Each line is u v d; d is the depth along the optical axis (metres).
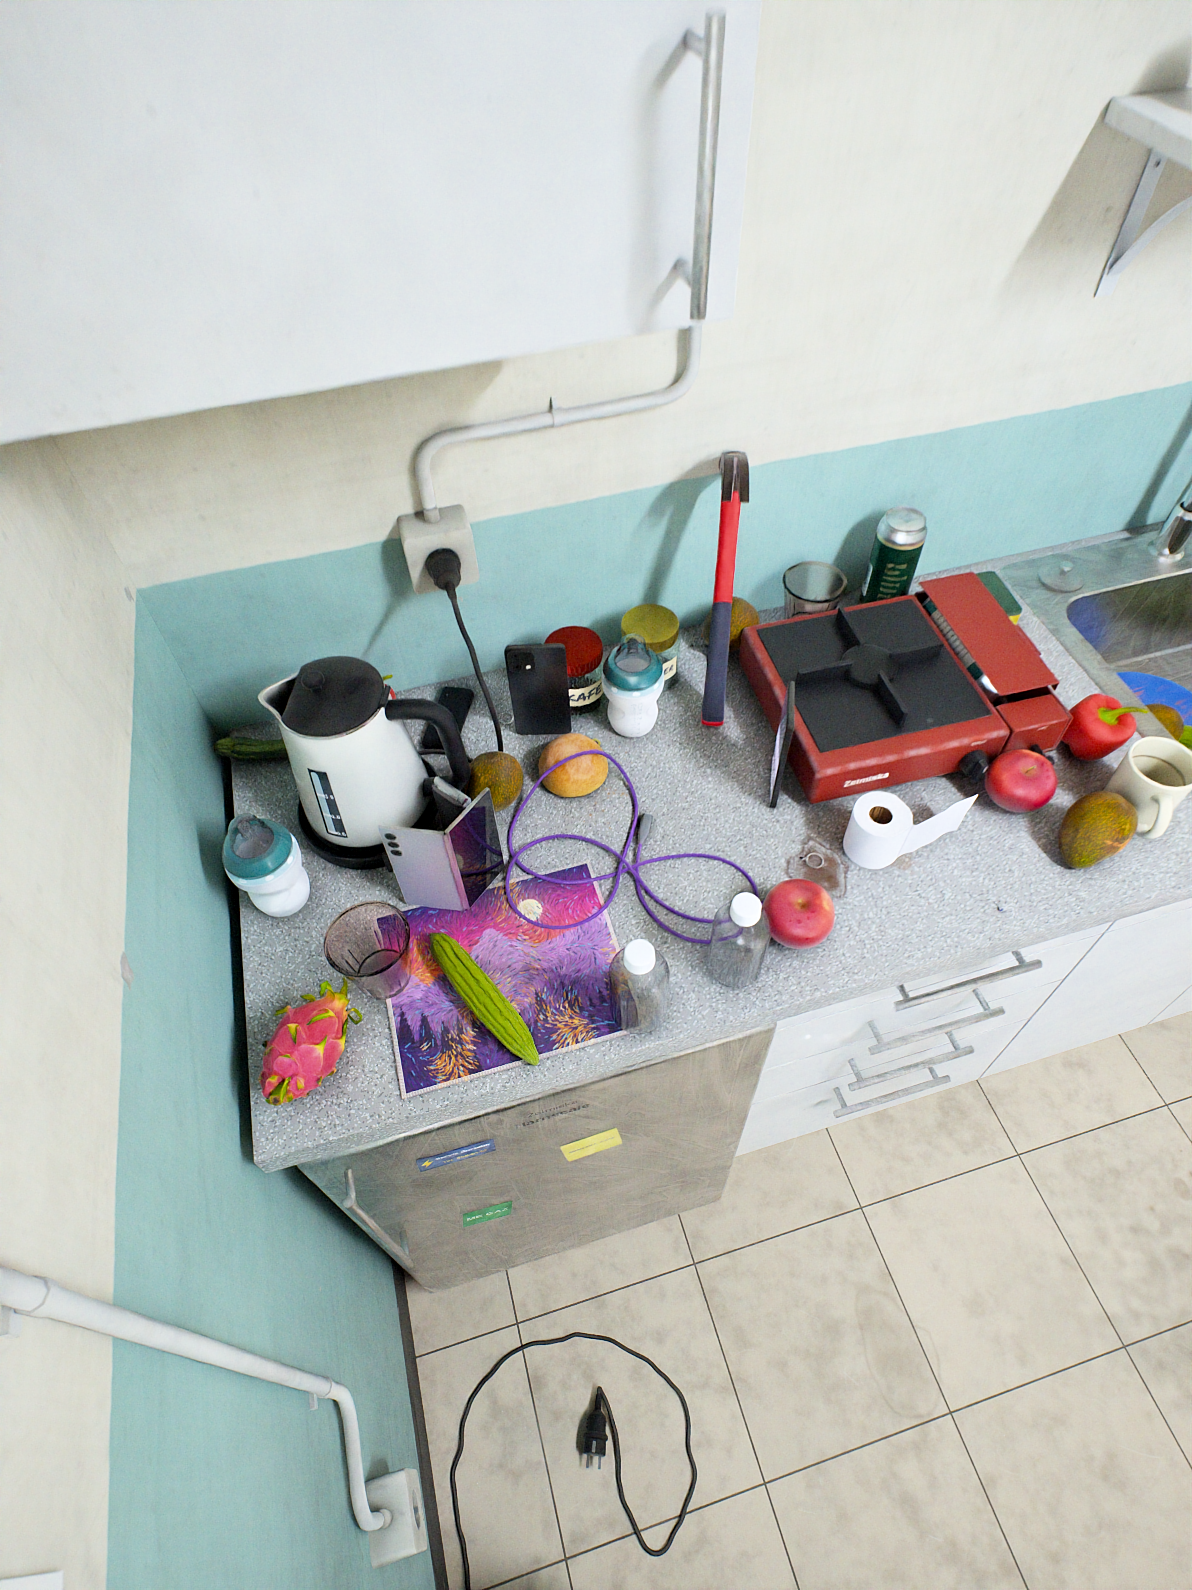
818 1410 1.511
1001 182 0.978
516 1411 1.520
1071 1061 1.857
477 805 0.973
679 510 1.191
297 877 1.034
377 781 1.029
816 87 0.857
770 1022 1.018
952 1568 1.387
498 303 0.631
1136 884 1.072
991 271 1.055
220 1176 0.860
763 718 1.245
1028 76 0.903
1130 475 1.383
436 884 1.028
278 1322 0.921
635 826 1.135
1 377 0.579
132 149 0.511
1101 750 1.144
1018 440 1.265
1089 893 1.067
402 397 0.972
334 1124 0.925
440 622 1.221
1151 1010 1.660
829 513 1.269
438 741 1.216
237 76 0.499
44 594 0.786
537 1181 1.237
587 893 1.080
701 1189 1.555
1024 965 1.130
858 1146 1.766
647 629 1.210
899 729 1.122
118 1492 0.558
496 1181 1.183
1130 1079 1.832
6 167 0.501
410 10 0.499
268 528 1.044
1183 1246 1.646
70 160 0.507
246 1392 0.794
